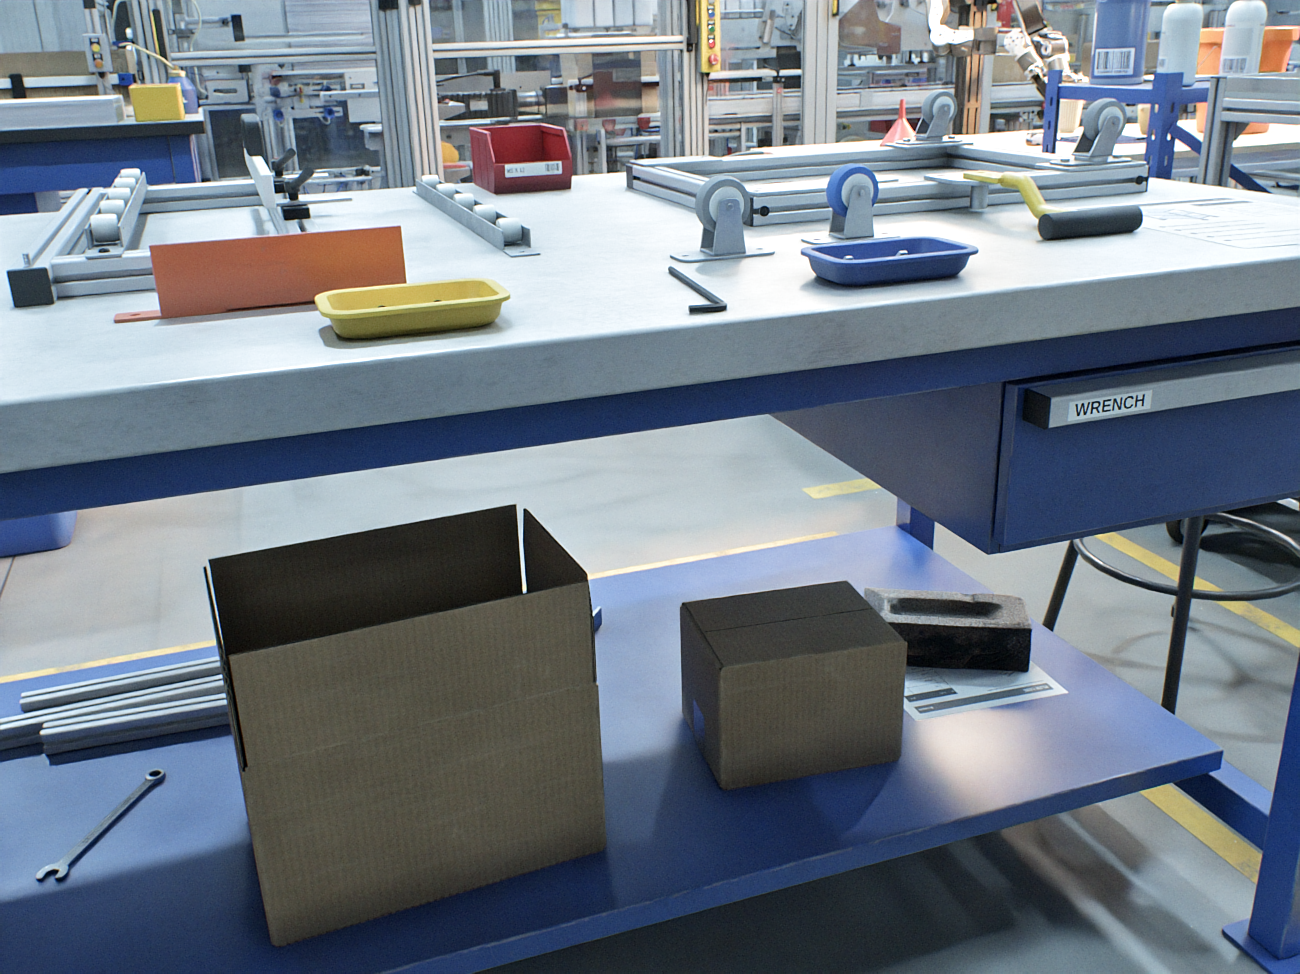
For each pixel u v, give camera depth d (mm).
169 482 780
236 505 2853
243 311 902
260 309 907
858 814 1301
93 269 975
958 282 920
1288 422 1099
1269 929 1372
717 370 837
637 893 1192
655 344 815
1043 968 1375
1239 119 2134
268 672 1044
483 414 837
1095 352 999
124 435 718
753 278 961
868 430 1227
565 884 1208
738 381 896
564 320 839
